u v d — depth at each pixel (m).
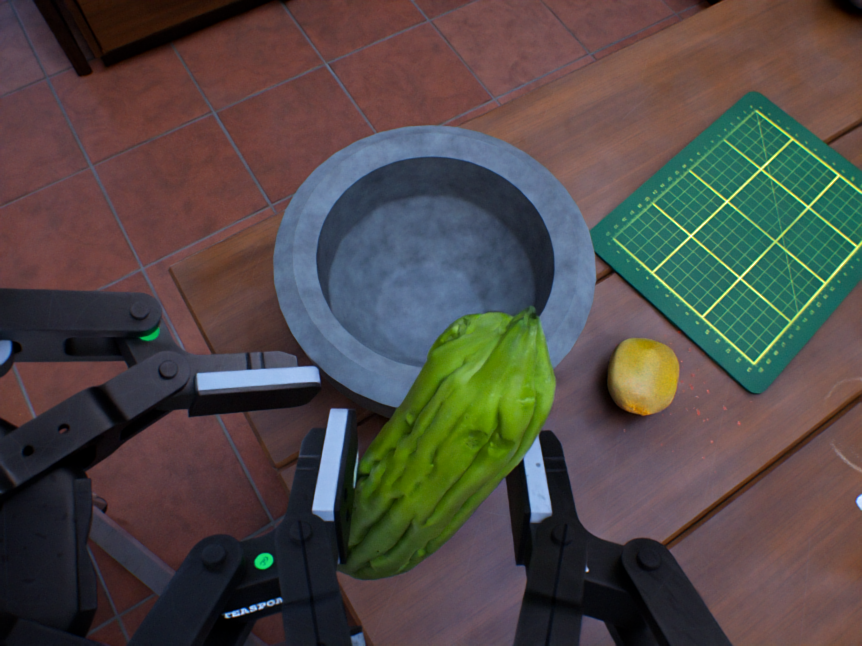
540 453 0.166
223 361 0.189
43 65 1.551
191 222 1.401
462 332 0.142
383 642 0.389
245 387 0.185
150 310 0.180
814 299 0.493
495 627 0.395
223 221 1.406
